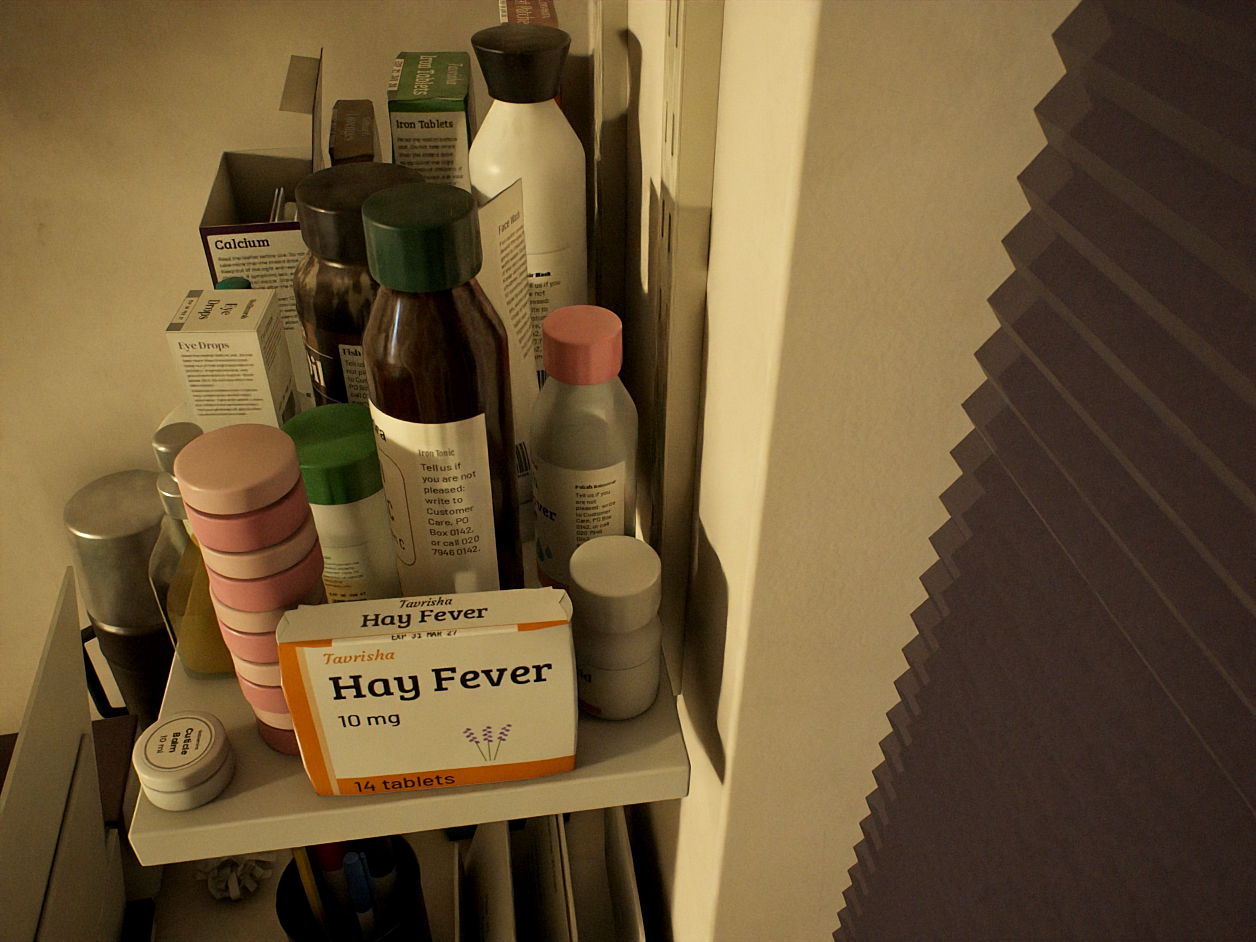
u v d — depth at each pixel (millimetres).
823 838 418
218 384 403
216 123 576
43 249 602
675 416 375
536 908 670
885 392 288
